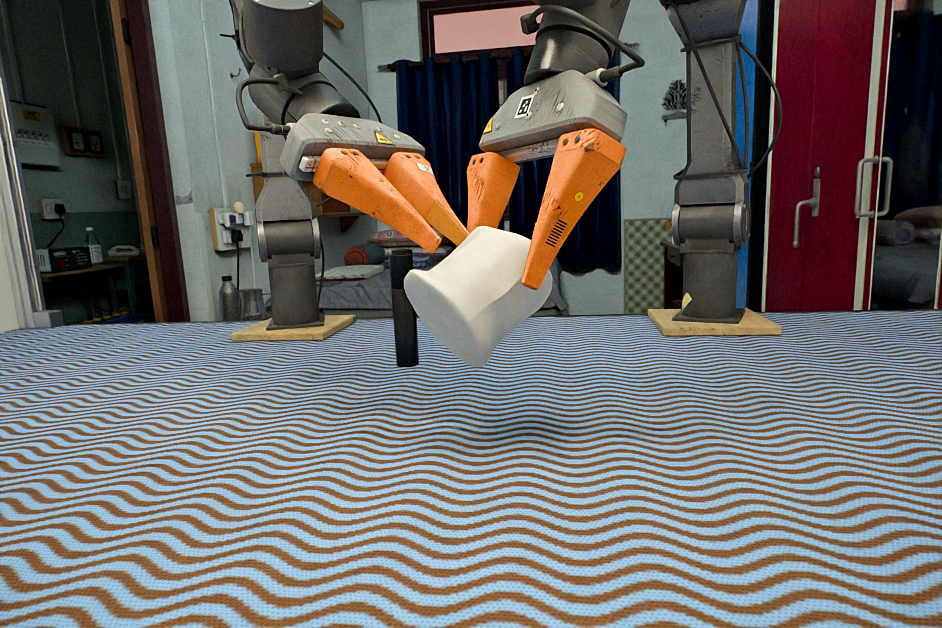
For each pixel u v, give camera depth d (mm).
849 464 365
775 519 307
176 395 576
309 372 637
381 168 467
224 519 333
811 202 1780
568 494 343
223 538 313
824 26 1714
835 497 327
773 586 255
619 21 408
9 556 307
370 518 326
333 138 422
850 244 1581
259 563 289
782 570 266
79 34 3855
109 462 421
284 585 271
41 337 915
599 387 539
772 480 349
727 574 264
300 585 270
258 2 418
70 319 3734
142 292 4377
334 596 261
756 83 2285
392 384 578
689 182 738
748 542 288
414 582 268
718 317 745
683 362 609
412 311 632
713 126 705
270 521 328
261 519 331
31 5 3511
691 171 733
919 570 262
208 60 2581
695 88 705
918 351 610
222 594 267
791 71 1955
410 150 487
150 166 2426
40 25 3567
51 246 3606
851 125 1566
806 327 742
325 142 415
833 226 1676
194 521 333
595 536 299
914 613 236
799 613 238
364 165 420
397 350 639
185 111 2430
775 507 319
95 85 3976
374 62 4751
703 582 260
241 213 2727
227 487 373
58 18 3697
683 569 269
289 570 282
